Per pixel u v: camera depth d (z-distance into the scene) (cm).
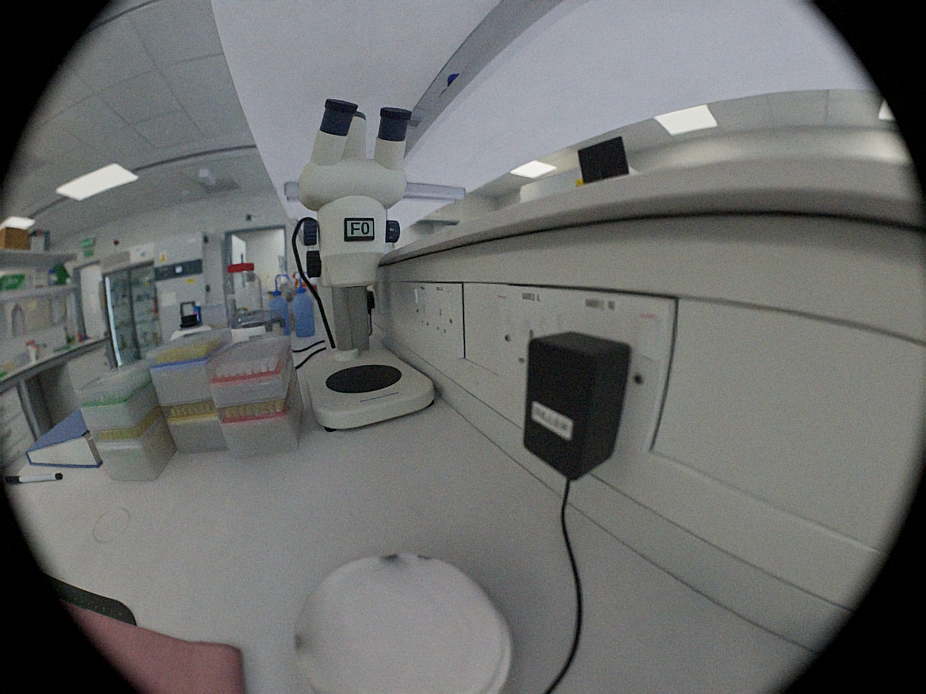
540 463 22.5
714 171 6.5
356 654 6.3
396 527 17.7
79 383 77.6
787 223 5.7
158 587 6.1
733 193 6.2
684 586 9.1
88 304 210.1
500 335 24.4
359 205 32.9
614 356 12.4
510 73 31.9
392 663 6.2
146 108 76.0
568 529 16.6
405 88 35.4
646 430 12.6
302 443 28.1
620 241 13.8
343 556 14.5
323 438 29.6
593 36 20.7
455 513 19.3
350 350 51.6
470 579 11.1
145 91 61.0
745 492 7.8
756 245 7.2
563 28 20.4
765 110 94.2
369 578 10.8
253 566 11.6
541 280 20.2
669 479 11.8
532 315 20.4
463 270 30.7
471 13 19.3
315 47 21.4
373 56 26.1
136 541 8.2
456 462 26.1
